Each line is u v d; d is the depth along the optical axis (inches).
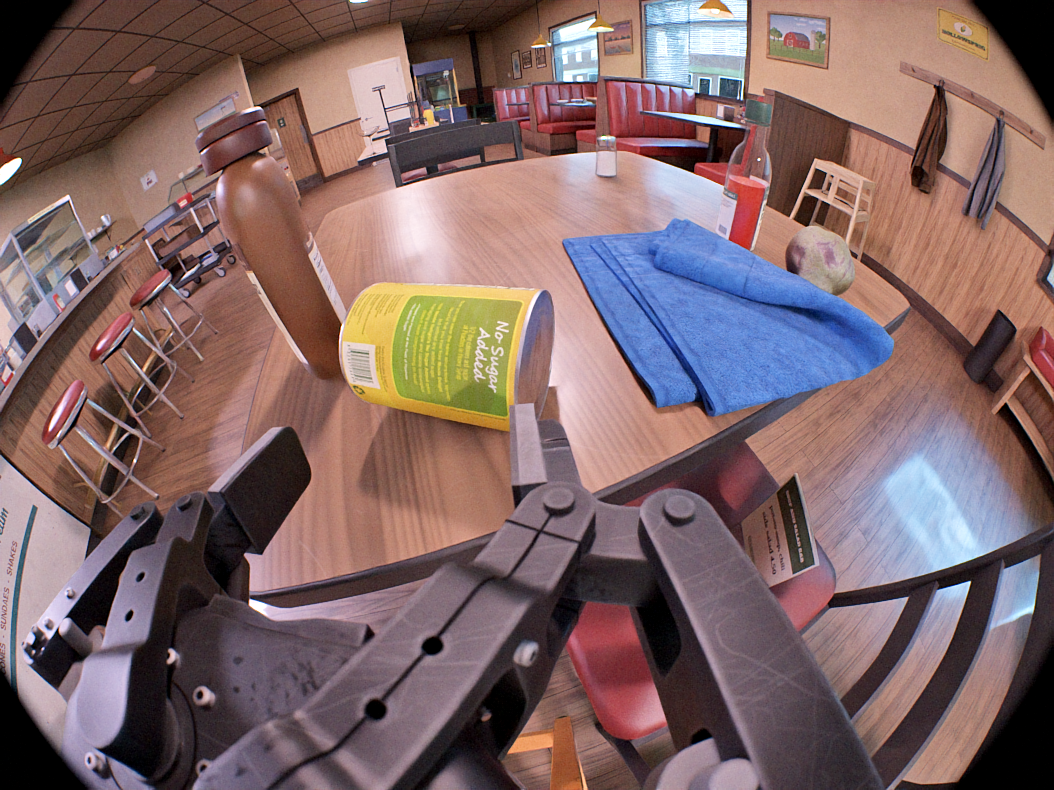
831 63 42.13
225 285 98.78
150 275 116.03
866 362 7.25
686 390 7.62
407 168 45.47
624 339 9.02
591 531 1.98
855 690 5.27
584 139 119.72
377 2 99.02
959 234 32.21
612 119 98.80
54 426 18.68
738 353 7.90
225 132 4.32
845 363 7.36
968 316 36.44
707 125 66.65
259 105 146.90
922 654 12.68
